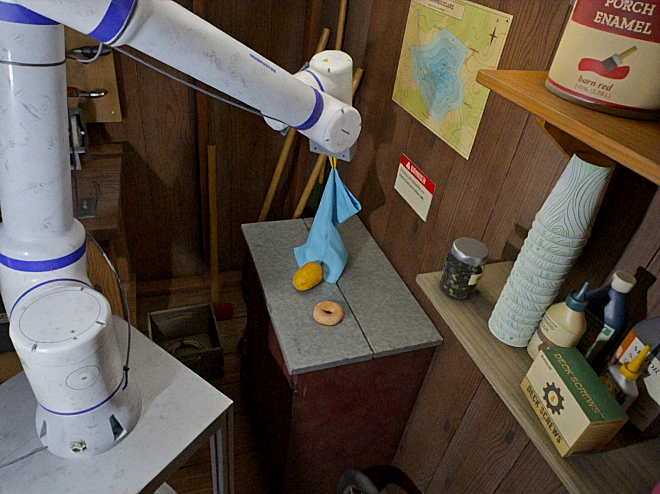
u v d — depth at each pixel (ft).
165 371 3.429
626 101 1.812
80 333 2.461
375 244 5.294
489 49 3.250
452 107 3.726
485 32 3.268
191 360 7.110
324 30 5.925
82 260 2.975
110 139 6.635
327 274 4.671
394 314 4.384
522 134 3.051
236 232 8.298
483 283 2.996
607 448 2.089
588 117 1.795
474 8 3.349
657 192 2.244
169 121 6.755
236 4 6.120
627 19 1.690
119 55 6.034
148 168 7.075
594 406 1.933
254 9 6.226
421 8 3.987
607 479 1.964
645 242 2.329
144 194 7.305
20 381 3.222
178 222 7.800
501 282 3.025
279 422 4.839
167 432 3.039
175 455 2.918
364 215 5.592
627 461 2.044
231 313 7.888
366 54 5.093
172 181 7.327
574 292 2.267
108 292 5.400
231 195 7.818
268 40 6.524
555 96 1.991
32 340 2.387
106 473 2.778
